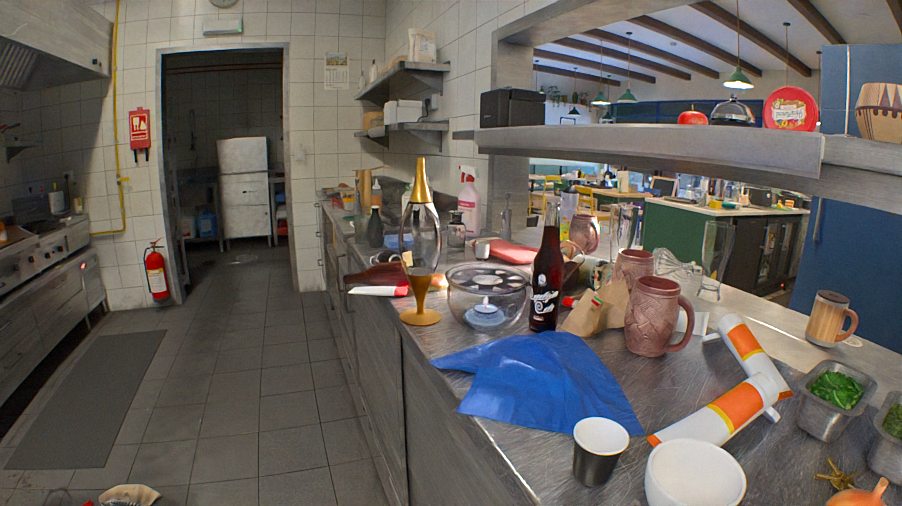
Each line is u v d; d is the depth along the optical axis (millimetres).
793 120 565
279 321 2810
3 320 1312
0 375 1216
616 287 826
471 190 1516
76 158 2321
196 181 4353
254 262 4244
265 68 4813
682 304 614
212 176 4805
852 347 619
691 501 337
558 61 6350
